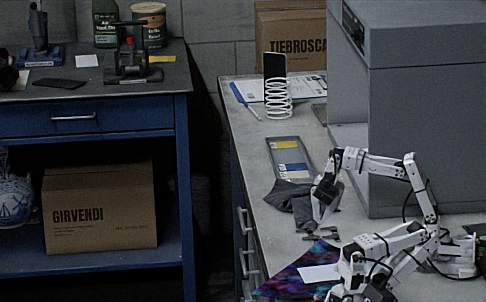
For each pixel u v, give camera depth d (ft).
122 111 13.379
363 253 7.265
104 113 13.367
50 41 15.357
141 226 14.431
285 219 9.439
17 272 14.053
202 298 14.706
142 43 13.547
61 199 14.222
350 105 11.175
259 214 9.546
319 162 10.586
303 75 13.072
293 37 14.150
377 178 9.282
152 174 14.544
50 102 13.267
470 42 8.989
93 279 15.291
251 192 9.982
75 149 15.864
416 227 7.378
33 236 14.976
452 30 8.945
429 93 9.092
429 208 8.316
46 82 13.588
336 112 11.184
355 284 7.236
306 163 10.536
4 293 15.013
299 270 8.570
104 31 14.886
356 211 9.546
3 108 13.240
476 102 9.152
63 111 13.315
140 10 14.607
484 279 8.360
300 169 10.391
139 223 14.416
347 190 9.961
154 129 13.528
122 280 15.237
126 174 14.569
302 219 9.348
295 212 9.444
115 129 13.440
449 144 9.245
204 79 15.714
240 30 15.543
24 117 13.296
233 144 11.195
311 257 8.768
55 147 15.829
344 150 8.421
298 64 14.266
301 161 10.585
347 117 11.211
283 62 11.848
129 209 14.344
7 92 13.360
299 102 12.194
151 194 14.309
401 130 9.169
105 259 14.284
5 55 13.410
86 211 14.305
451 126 9.197
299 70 14.292
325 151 10.841
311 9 14.478
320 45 14.206
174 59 14.398
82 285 15.144
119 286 15.083
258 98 12.312
